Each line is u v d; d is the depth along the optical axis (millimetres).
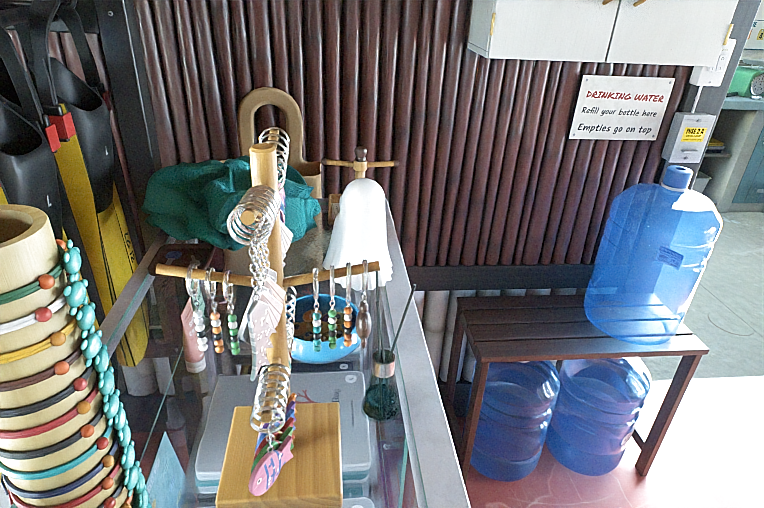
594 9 1053
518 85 1316
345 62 1239
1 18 703
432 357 1738
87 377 262
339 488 444
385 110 1302
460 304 1560
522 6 1035
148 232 1038
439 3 1193
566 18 1056
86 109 901
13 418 242
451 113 1323
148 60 1184
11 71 681
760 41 3667
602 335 1457
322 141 1329
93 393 269
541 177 1451
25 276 220
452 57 1256
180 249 836
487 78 1294
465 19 1218
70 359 248
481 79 1290
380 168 1379
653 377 2136
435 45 1239
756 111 3384
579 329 1477
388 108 1301
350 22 1192
